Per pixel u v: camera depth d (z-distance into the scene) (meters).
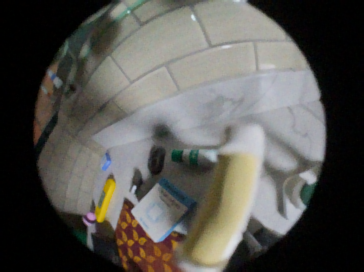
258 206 0.091
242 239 0.071
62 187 0.241
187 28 0.091
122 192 0.205
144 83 0.169
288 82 0.101
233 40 0.095
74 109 0.217
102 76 0.148
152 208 0.128
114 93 0.184
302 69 0.071
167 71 0.152
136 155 0.260
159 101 0.181
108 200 0.195
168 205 0.127
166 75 0.156
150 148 0.252
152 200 0.138
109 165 0.294
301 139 0.097
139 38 0.102
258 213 0.085
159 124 0.228
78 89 0.162
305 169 0.071
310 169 0.060
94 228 0.154
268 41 0.075
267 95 0.137
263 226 0.068
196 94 0.161
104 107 0.217
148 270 0.064
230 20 0.070
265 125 0.153
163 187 0.151
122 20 0.071
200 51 0.120
